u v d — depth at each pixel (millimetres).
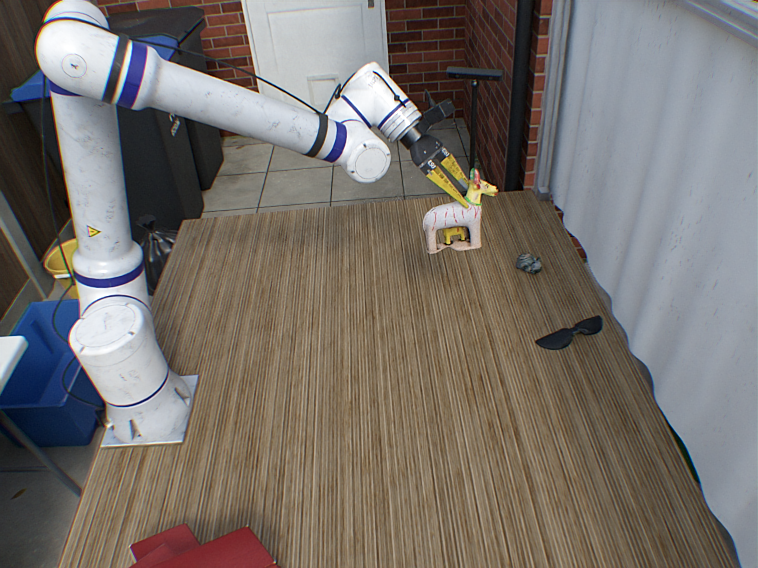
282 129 1059
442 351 1413
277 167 3780
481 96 3374
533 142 2386
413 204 1948
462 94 4074
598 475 1119
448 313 1518
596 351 1377
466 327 1473
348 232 1843
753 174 852
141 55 888
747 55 839
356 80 1236
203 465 1199
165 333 1529
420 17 3708
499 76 1616
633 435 1184
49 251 2938
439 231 1814
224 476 1176
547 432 1208
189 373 1410
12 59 2681
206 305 1609
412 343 1442
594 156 1532
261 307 1587
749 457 908
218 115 993
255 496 1136
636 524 1032
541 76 2197
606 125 1427
